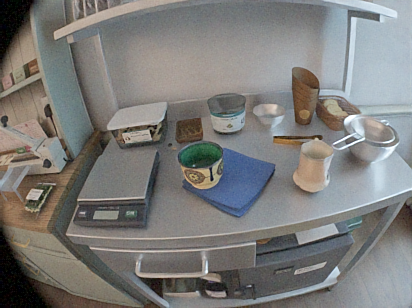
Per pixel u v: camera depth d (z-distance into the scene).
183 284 0.875
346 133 0.515
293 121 0.726
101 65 0.591
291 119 0.738
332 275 0.885
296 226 0.408
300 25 0.677
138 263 0.422
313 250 0.616
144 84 0.737
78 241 0.383
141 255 0.409
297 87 0.632
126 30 0.613
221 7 0.620
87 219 0.387
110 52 0.645
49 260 0.538
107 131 0.816
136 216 0.403
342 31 0.693
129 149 0.643
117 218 0.396
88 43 0.605
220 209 0.442
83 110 0.686
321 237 0.645
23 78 0.449
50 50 0.451
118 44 0.635
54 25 0.442
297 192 0.467
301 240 0.646
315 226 0.421
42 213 0.408
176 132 0.679
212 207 0.448
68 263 0.524
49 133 0.719
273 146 0.615
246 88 0.799
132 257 0.414
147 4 0.369
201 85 0.772
